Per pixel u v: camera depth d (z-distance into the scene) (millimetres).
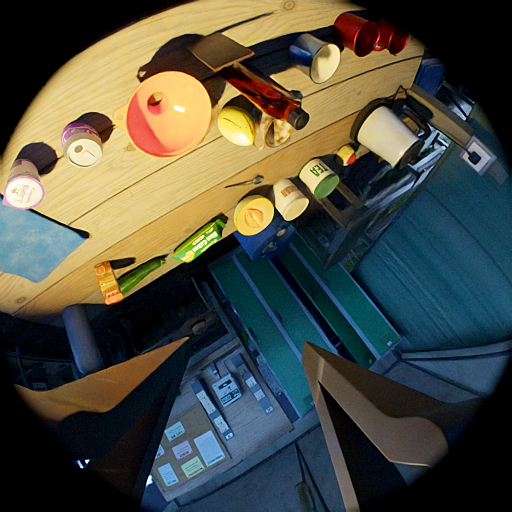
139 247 712
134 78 361
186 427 2301
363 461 63
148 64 355
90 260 636
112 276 650
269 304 2369
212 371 2349
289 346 2206
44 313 676
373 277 2231
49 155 372
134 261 750
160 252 792
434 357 1973
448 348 1711
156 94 404
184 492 2060
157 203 618
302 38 439
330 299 2329
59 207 461
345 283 2386
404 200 5903
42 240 486
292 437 2349
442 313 1598
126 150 458
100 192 496
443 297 1517
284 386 2079
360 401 60
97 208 522
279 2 366
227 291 2455
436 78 1212
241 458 2167
